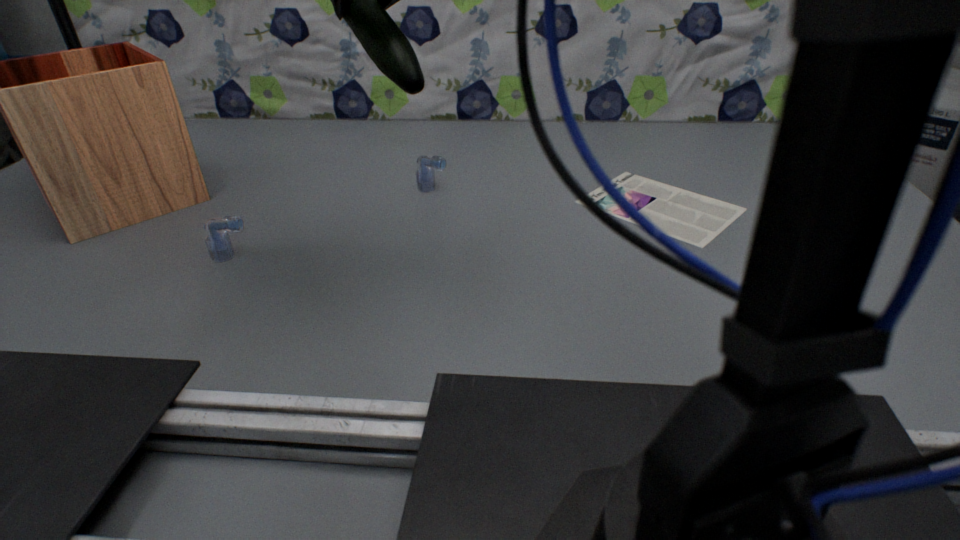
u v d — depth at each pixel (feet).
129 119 2.636
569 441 1.454
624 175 3.149
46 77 2.862
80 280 2.416
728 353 0.735
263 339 2.059
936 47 0.529
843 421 0.787
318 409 1.598
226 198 3.045
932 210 0.610
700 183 3.043
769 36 3.494
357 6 1.768
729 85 3.676
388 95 3.936
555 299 2.213
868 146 0.560
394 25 1.701
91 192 2.648
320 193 3.066
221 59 3.913
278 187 3.144
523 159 3.381
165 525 1.454
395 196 3.010
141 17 3.809
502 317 2.128
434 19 3.632
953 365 1.855
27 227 2.830
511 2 3.532
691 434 0.758
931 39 0.522
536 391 1.603
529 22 3.586
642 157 3.358
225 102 4.083
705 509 0.785
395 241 2.618
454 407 1.561
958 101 4.769
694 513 0.780
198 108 4.129
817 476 0.831
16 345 2.068
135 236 2.723
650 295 2.218
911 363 1.868
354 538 1.410
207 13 3.752
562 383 1.626
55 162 2.509
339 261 2.487
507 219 2.765
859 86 0.516
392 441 1.517
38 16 7.784
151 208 2.853
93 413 1.578
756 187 2.984
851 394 0.756
